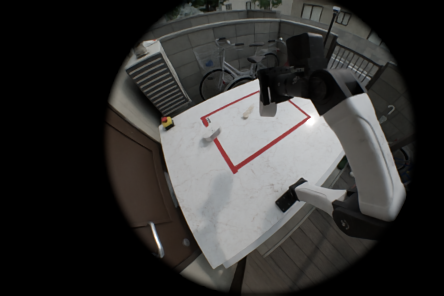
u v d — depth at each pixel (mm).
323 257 848
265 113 371
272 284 557
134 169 388
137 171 401
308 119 767
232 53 1677
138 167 421
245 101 842
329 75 120
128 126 471
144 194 370
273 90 274
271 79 259
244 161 591
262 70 255
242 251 374
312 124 744
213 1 1690
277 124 731
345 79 120
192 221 421
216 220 434
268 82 268
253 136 676
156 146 698
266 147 639
